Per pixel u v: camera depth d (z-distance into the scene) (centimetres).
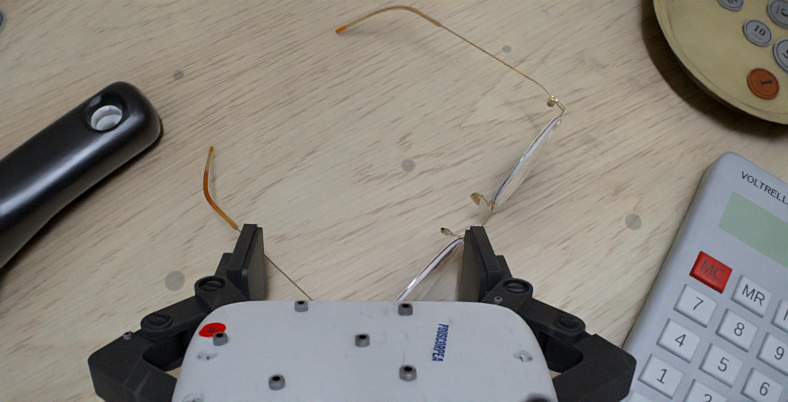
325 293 27.7
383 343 16.5
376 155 30.1
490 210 27.2
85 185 28.2
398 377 15.1
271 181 29.7
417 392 14.6
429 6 33.3
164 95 31.7
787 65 30.7
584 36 32.3
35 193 26.7
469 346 16.6
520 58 31.9
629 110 30.6
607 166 29.5
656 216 28.5
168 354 19.5
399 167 29.8
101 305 27.7
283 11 33.5
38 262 28.5
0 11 34.3
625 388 18.6
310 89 31.5
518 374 15.7
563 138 30.1
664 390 24.0
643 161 29.6
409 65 31.9
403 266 28.0
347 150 30.2
